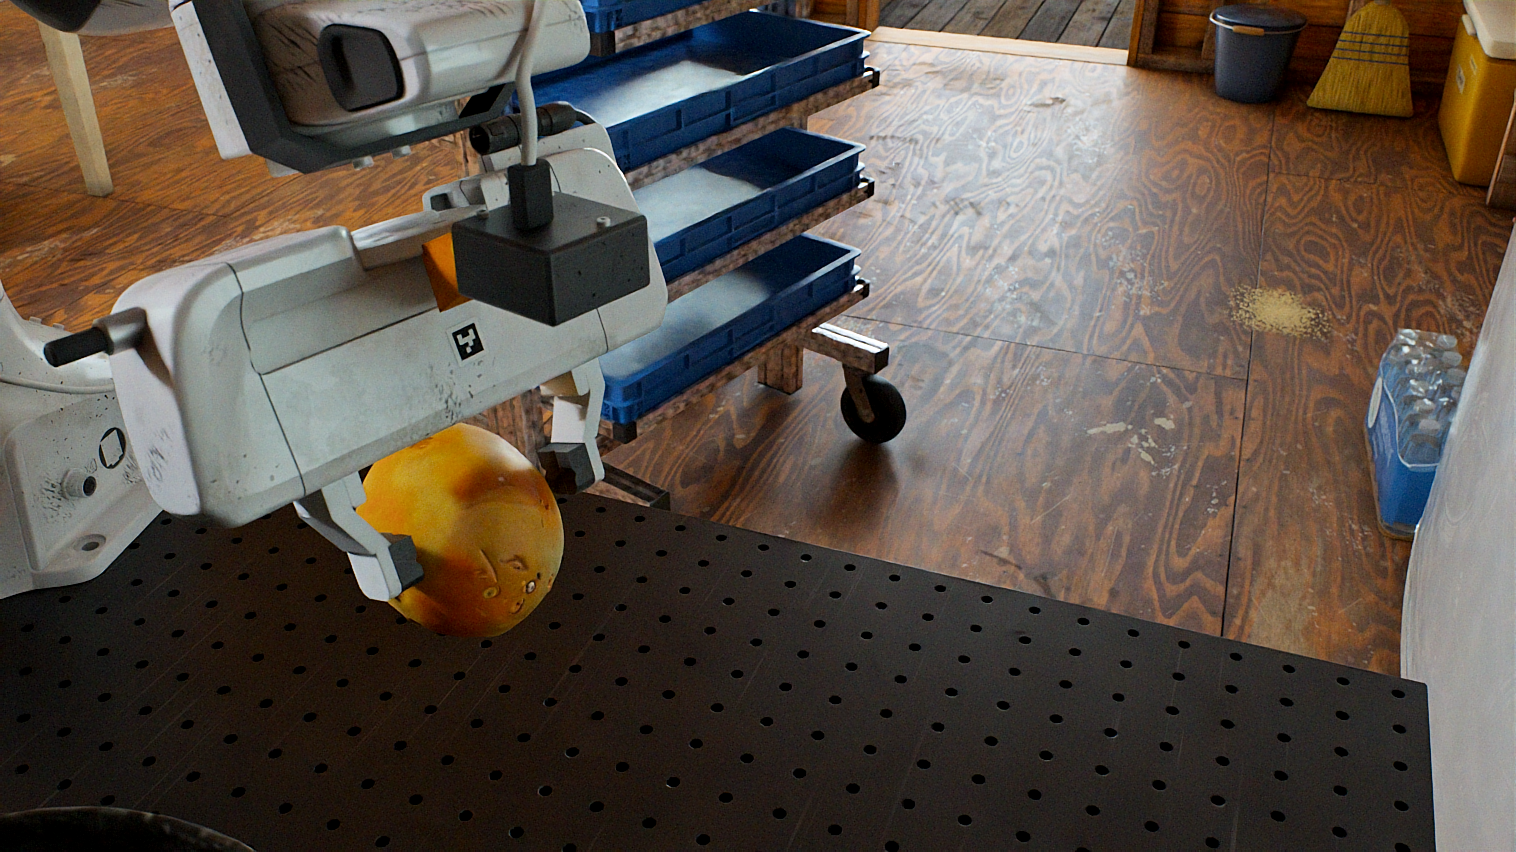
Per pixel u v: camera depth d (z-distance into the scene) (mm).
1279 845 557
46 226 3278
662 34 1678
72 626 679
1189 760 599
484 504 454
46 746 607
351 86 373
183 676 650
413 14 358
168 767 596
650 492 1947
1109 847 557
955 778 590
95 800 579
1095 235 3216
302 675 648
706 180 2214
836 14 4805
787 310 2144
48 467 704
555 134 491
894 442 2417
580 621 683
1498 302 1703
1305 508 2237
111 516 745
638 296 501
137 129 3894
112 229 3260
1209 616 1997
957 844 559
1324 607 2014
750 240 2006
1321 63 4292
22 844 428
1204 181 3522
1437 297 2926
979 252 3131
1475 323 2819
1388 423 2228
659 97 1999
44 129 3900
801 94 1990
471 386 445
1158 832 564
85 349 366
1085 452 2387
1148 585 2061
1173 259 3097
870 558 728
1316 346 2730
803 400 2545
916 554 2130
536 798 581
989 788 585
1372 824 567
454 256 392
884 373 2635
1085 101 4096
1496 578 1431
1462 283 2988
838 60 2037
